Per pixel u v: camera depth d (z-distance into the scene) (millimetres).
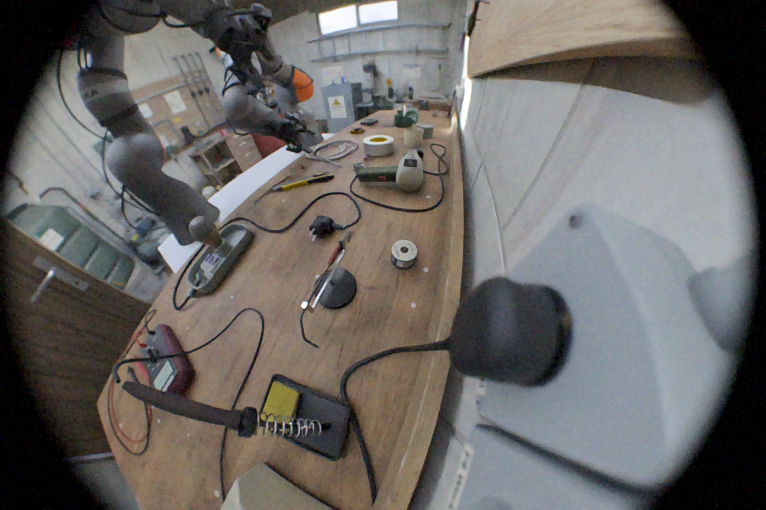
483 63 275
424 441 112
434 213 406
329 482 116
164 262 1460
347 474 125
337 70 2112
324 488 110
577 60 55
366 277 308
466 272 315
